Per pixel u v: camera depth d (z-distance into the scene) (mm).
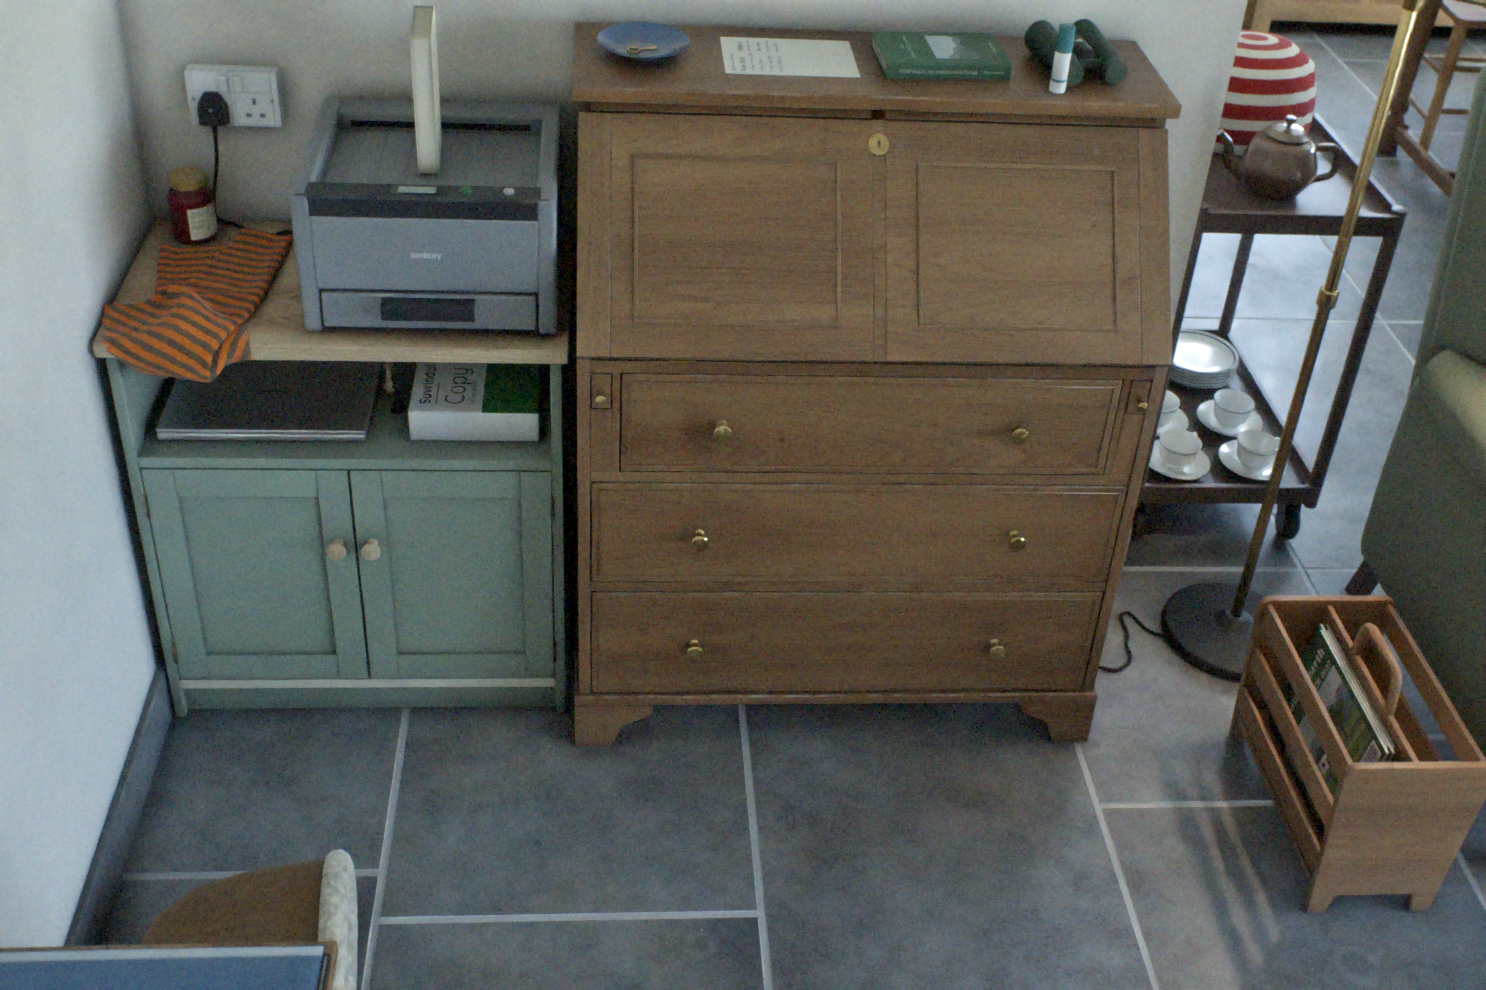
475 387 2594
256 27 2518
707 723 2835
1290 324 4145
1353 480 3581
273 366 2661
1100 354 2405
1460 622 2673
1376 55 5813
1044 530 2591
